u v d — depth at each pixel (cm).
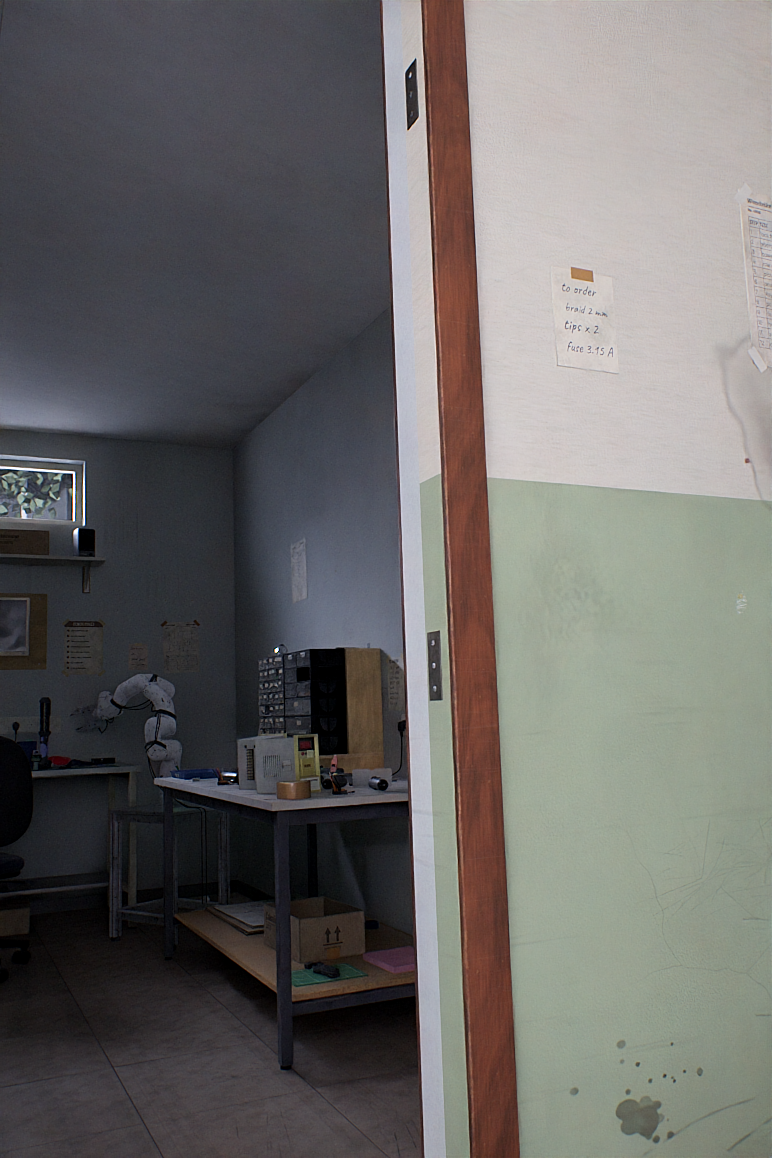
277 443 526.2
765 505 152.4
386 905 388.2
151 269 361.8
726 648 145.0
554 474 136.1
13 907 476.8
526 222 140.1
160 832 554.5
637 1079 128.3
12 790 393.0
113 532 566.4
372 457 412.4
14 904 484.2
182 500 586.4
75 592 552.8
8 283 369.3
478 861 121.5
